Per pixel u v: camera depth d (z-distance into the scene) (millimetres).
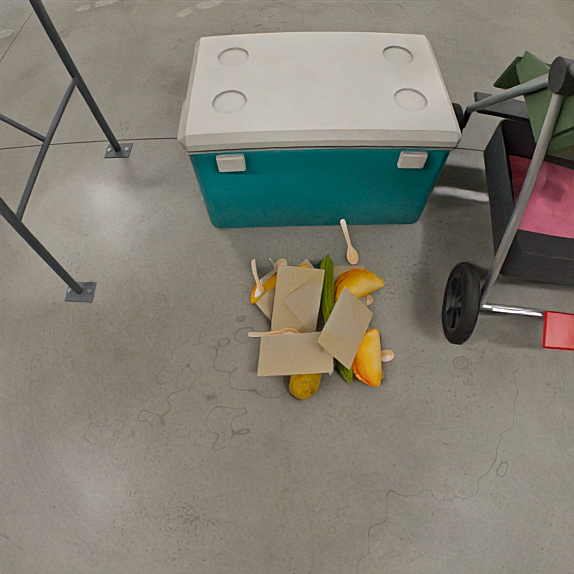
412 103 896
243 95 912
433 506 906
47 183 1304
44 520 900
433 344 1064
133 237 1209
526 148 1082
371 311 1104
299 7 1639
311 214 1146
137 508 920
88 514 911
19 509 908
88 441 984
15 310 1128
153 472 955
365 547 876
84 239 1212
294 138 867
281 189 1038
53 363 1065
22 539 876
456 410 995
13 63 1596
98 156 1337
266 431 992
